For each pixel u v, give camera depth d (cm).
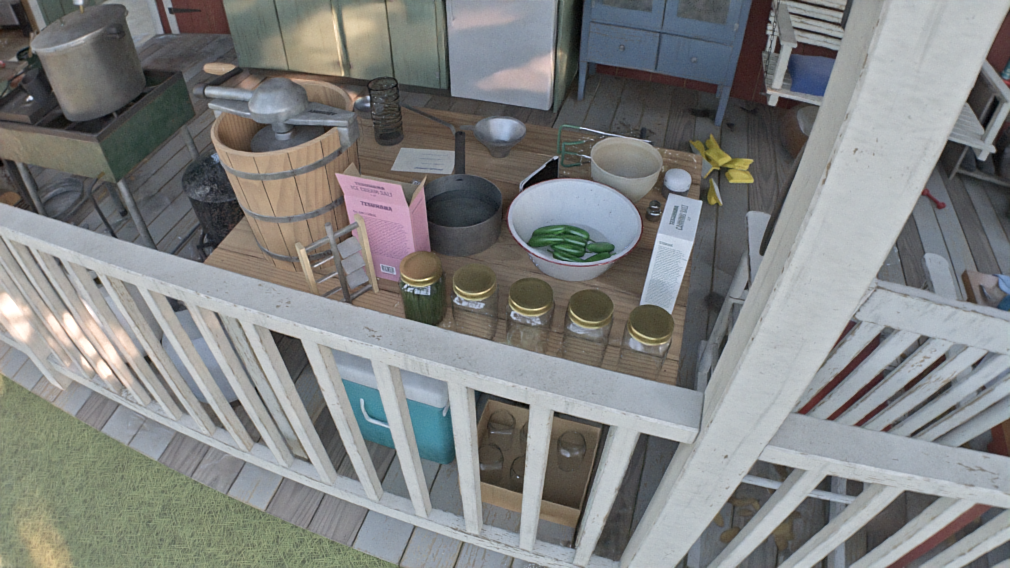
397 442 114.5
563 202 127.0
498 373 84.7
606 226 125.0
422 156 147.8
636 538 116.3
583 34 290.7
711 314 209.8
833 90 46.0
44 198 264.6
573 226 124.2
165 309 112.8
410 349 87.9
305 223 109.7
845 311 54.2
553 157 134.0
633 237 113.7
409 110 164.5
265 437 139.9
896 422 127.7
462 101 318.7
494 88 303.1
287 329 93.4
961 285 217.8
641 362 102.8
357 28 297.7
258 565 148.2
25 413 178.6
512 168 143.8
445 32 289.9
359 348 89.9
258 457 152.8
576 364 85.7
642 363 102.6
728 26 260.9
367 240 104.9
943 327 74.4
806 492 83.4
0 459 164.7
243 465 169.2
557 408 83.8
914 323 76.1
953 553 86.4
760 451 74.5
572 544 153.9
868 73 38.5
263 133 110.3
